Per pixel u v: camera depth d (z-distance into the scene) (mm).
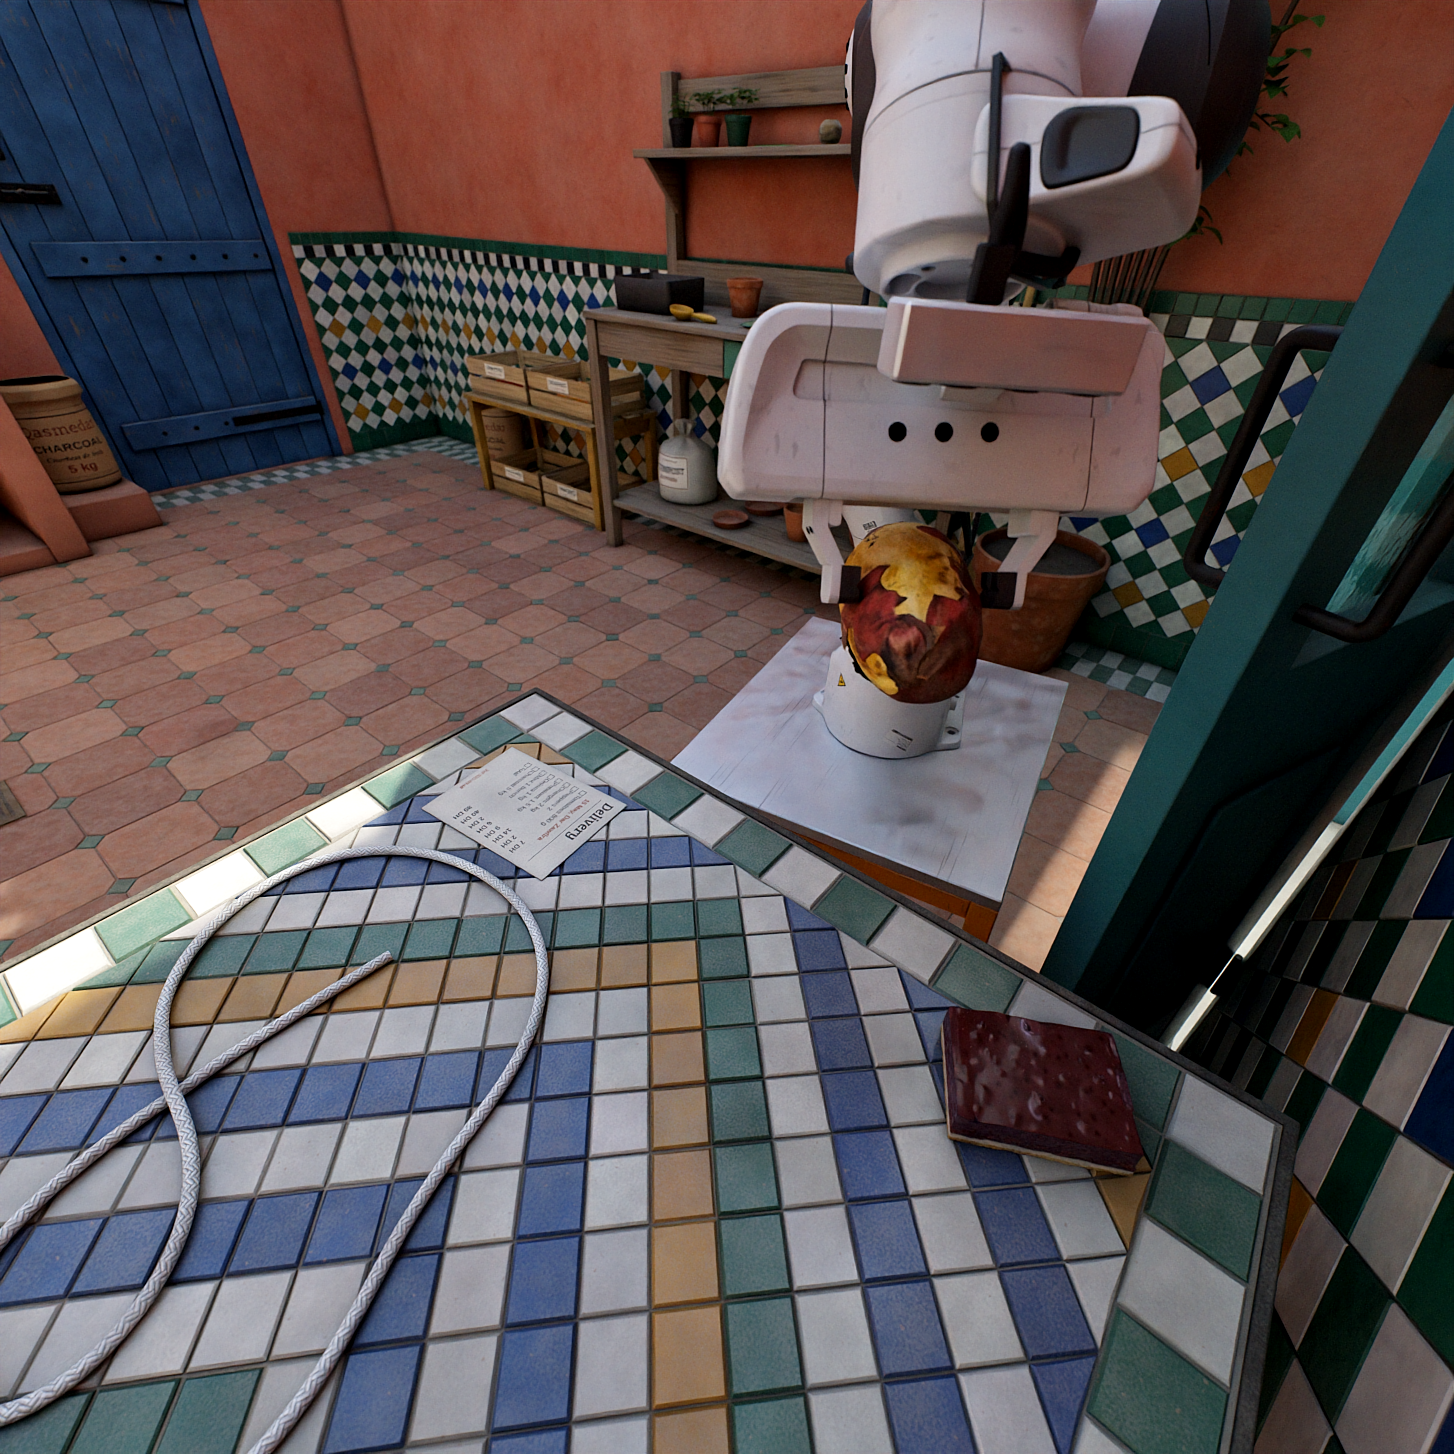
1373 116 1513
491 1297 352
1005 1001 484
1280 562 466
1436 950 483
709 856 585
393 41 3123
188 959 496
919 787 774
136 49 2819
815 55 2109
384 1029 461
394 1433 314
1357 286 1632
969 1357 336
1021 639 2117
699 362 2282
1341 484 427
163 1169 396
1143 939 792
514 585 2671
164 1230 373
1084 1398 327
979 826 727
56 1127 414
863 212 300
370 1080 436
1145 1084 441
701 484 2766
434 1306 350
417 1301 351
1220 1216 385
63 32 2672
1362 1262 398
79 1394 325
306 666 2194
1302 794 772
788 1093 432
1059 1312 351
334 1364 329
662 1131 414
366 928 525
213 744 1881
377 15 3114
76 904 1461
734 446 300
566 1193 388
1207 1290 359
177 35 2887
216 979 489
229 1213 379
